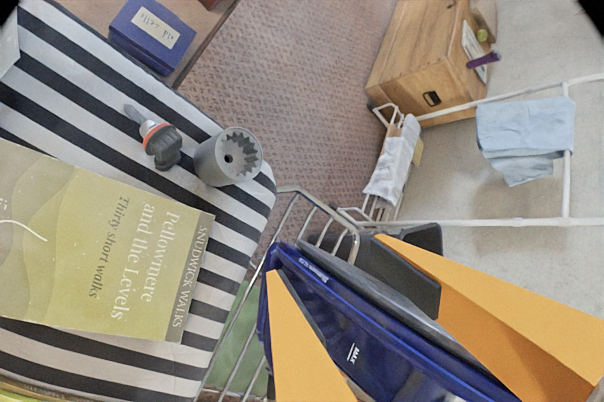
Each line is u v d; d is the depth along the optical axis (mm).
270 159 1271
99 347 231
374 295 235
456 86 1429
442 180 1594
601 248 940
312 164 1418
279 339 69
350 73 1598
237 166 281
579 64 1280
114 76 240
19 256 181
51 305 192
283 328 73
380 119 1729
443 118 1649
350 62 1601
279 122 1302
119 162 245
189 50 337
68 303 199
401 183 1398
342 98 1555
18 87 196
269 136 1269
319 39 1460
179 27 300
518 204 1243
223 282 301
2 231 175
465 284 76
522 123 1118
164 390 262
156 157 249
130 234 227
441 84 1455
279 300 82
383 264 102
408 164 1441
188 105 282
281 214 1303
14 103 195
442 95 1512
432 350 199
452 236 1403
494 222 1059
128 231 226
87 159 229
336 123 1523
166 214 245
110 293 217
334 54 1524
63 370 213
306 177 1394
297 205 1359
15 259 179
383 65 1648
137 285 229
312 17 1433
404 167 1420
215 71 1119
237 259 311
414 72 1455
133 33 272
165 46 292
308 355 64
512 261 1158
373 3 1753
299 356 64
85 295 206
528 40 1582
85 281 207
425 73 1435
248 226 319
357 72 1635
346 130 1570
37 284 187
